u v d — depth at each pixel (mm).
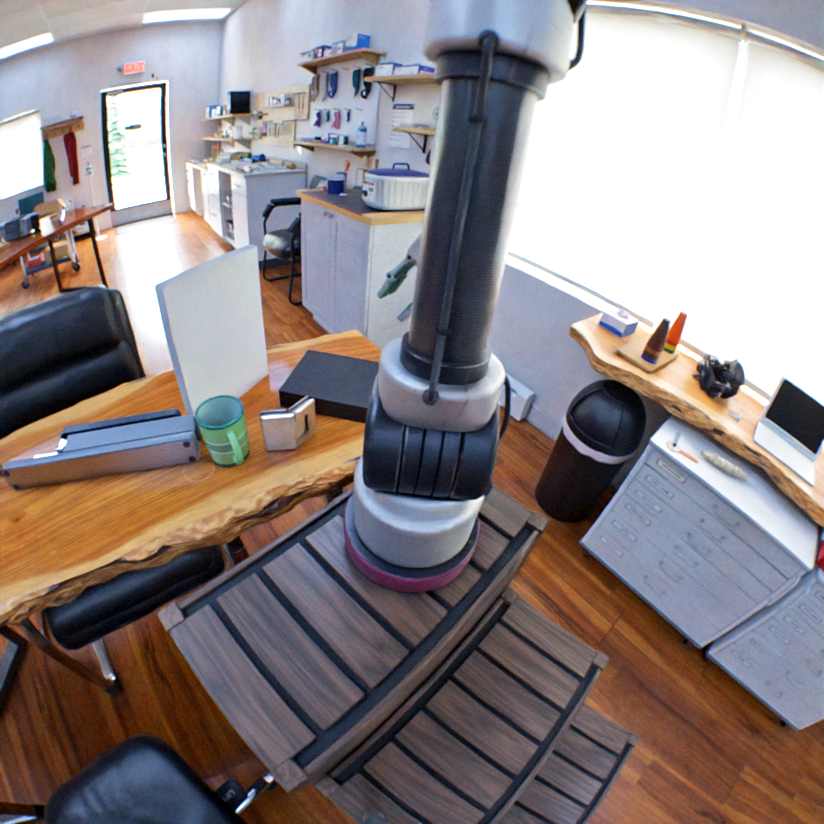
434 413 310
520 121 209
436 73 207
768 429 1033
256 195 2931
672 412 1118
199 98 4248
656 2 814
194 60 3814
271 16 2700
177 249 3748
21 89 2288
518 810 506
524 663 587
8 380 665
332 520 527
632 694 1013
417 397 304
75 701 714
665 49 955
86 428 614
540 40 164
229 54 3726
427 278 276
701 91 946
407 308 674
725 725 855
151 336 2343
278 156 3439
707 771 724
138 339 2299
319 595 438
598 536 1352
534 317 1879
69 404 818
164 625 363
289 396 815
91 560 479
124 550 510
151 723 765
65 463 552
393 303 2097
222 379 768
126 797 351
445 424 322
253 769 748
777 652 804
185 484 637
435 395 299
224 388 782
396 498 391
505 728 494
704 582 1022
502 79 186
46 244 3839
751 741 767
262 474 686
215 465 683
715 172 1099
